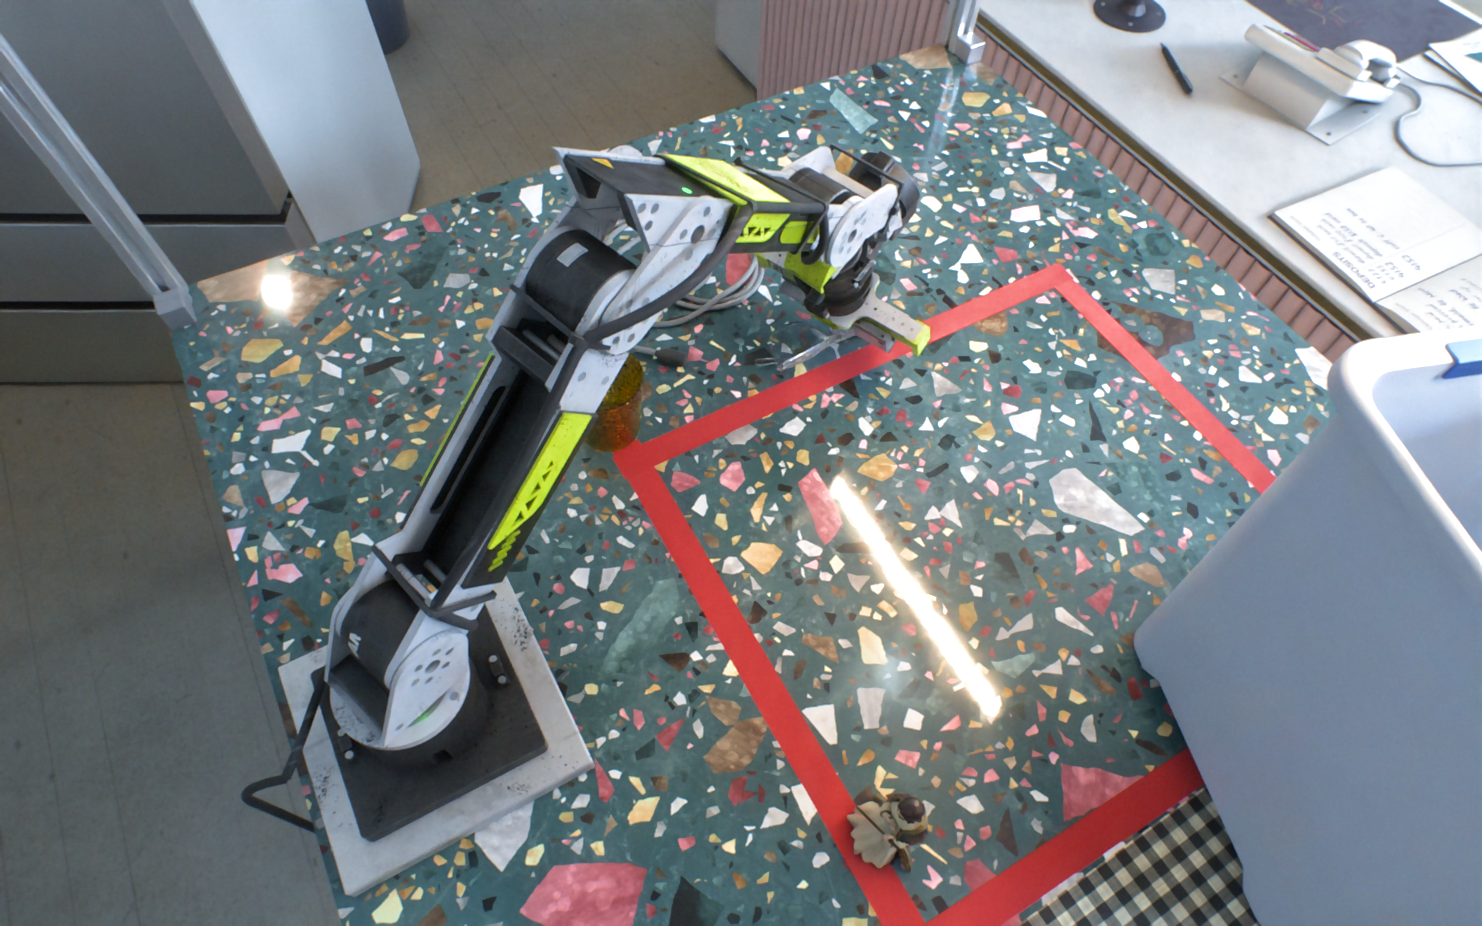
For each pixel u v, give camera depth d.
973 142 1.098
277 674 0.706
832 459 0.835
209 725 1.505
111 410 1.846
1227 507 0.822
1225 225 1.201
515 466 0.482
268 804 0.675
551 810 0.658
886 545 0.788
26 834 1.405
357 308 0.916
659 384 0.876
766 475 0.823
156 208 1.471
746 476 0.822
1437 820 0.461
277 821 1.427
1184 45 1.396
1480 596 0.411
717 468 0.826
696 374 0.884
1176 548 0.797
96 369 1.825
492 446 0.563
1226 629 0.610
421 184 2.252
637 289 0.483
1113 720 0.709
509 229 0.986
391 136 2.049
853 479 0.824
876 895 0.634
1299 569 0.530
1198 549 0.797
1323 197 1.195
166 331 1.733
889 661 0.730
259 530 0.774
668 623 0.741
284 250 1.562
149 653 1.569
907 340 0.800
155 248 0.855
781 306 0.938
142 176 1.415
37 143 0.729
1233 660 0.608
